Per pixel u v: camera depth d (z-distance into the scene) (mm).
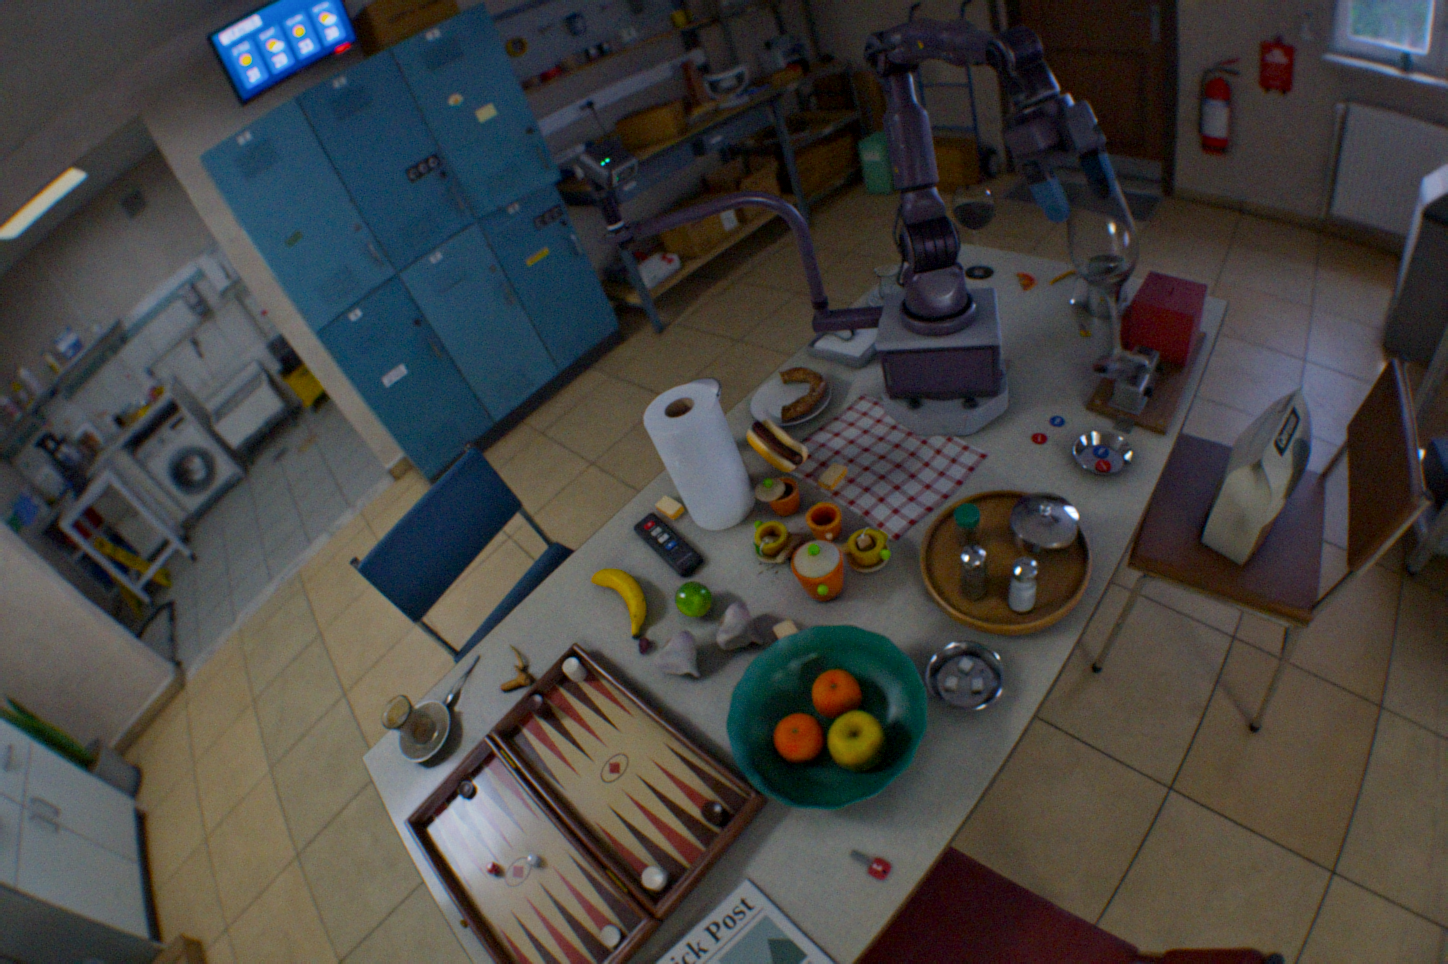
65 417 2920
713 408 921
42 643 1740
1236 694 1223
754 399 1260
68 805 1384
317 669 2170
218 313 3623
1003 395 1033
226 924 1420
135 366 3253
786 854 667
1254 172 2448
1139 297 989
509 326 2697
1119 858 1087
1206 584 991
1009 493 899
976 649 767
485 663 995
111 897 1281
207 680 2330
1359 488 798
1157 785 1161
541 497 2499
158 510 3205
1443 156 1541
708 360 2855
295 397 4312
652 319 3101
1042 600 773
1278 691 1183
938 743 711
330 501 3066
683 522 1097
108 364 3085
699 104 3084
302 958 1316
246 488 3641
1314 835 935
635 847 709
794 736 720
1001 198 3315
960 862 814
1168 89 2482
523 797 794
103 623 1990
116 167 2468
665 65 3030
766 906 623
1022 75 530
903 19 3223
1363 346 1784
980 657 766
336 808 1686
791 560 974
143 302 3154
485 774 833
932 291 939
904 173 846
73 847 1270
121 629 2114
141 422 3035
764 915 616
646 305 3041
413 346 2400
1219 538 1000
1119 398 966
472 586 2247
